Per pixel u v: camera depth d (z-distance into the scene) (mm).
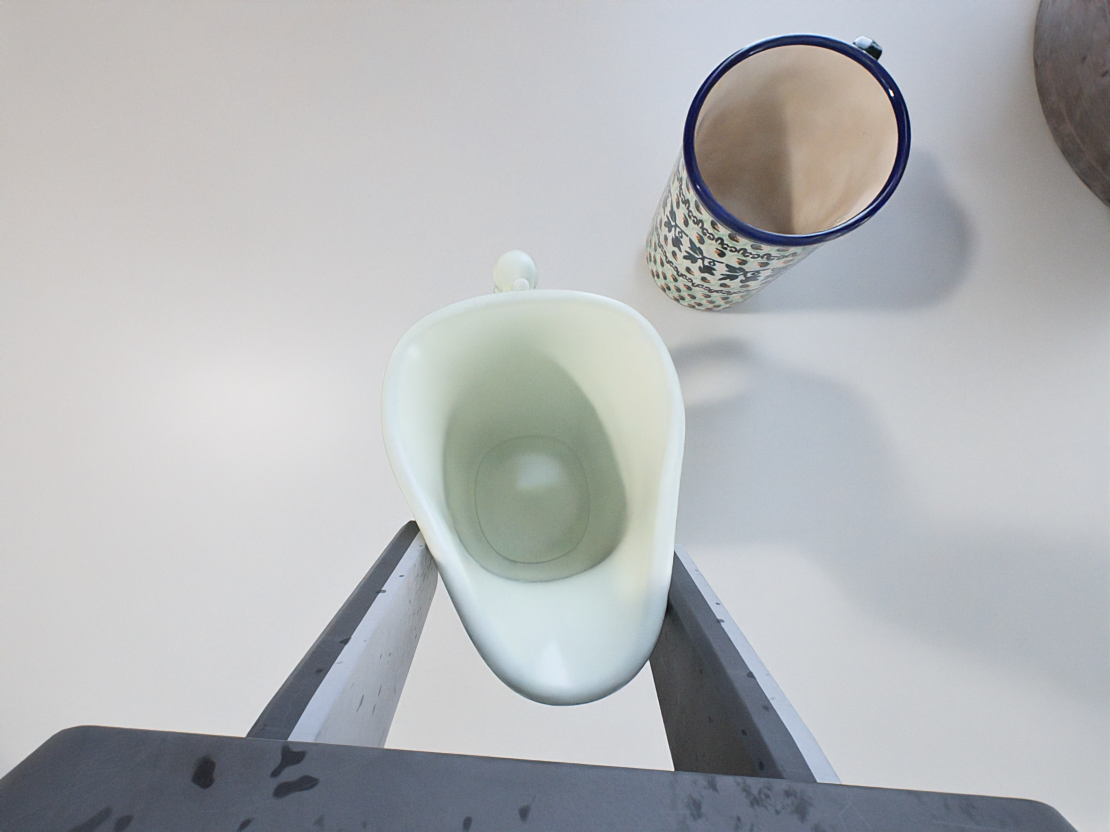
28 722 258
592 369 133
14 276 273
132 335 265
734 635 68
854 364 233
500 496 185
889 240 234
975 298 230
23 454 266
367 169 258
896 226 234
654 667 85
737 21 246
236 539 254
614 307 114
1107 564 219
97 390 265
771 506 232
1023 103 232
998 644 221
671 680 75
